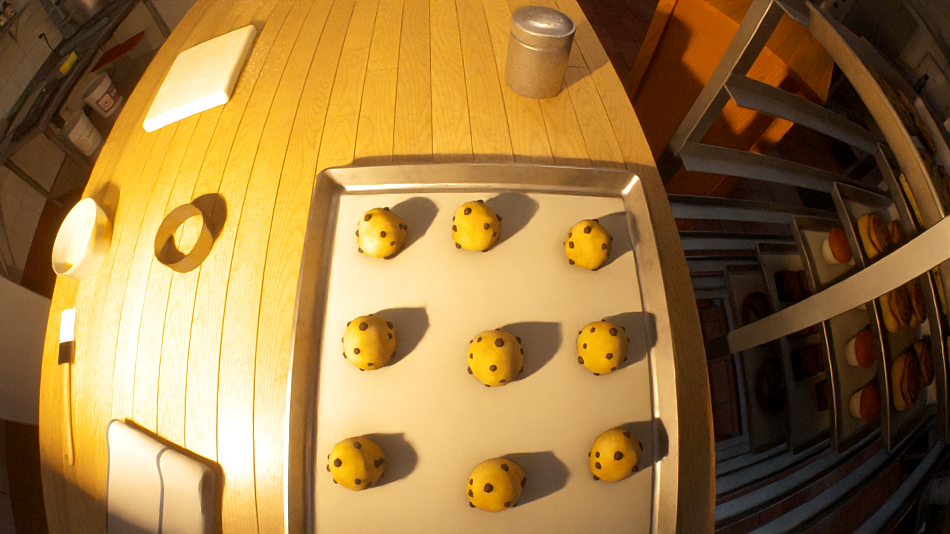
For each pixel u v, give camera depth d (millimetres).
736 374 1009
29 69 924
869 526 129
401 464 282
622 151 380
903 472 812
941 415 133
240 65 446
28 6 640
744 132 716
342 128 398
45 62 1032
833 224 493
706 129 358
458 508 269
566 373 302
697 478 267
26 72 907
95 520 248
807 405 509
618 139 386
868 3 591
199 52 456
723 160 398
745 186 1421
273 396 304
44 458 266
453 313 321
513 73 385
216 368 312
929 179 76
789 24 552
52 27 969
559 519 262
